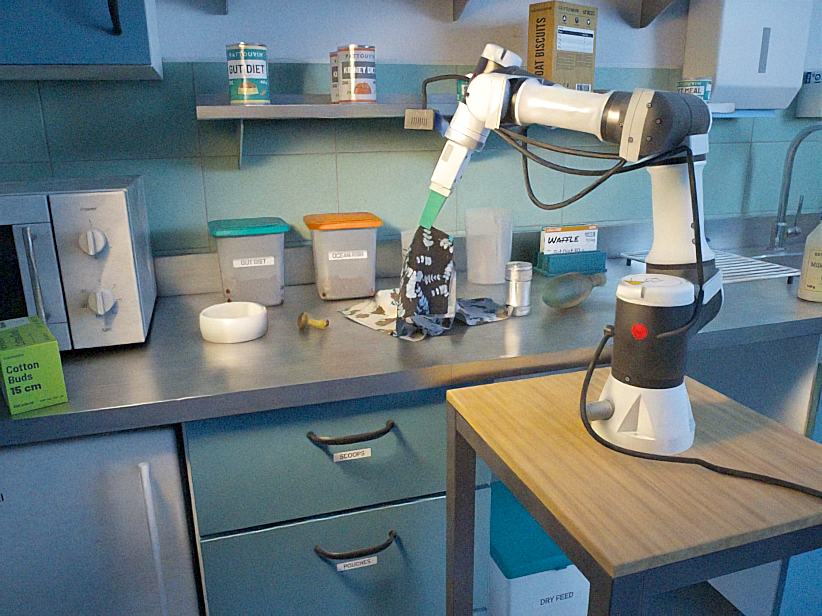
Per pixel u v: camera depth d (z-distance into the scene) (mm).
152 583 1002
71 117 1321
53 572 950
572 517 674
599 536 643
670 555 621
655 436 789
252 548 1023
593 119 802
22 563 932
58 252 1021
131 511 961
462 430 956
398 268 1597
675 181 842
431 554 1131
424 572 1137
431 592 1153
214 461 965
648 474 754
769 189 1905
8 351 840
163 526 982
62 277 1033
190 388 940
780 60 1644
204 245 1468
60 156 1334
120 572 981
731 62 1603
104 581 977
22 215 992
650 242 1799
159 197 1413
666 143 757
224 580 1023
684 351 790
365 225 1344
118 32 1001
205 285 1469
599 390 990
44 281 1026
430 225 1092
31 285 1021
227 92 1397
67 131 1326
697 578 644
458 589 1067
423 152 1563
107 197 1021
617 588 611
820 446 810
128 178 1256
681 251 854
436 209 1075
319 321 1198
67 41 987
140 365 1033
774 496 705
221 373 996
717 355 1584
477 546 1157
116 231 1038
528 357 1059
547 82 952
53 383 883
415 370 1003
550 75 1400
